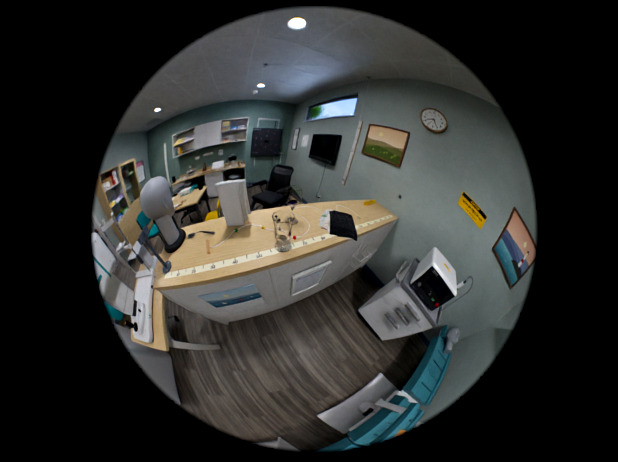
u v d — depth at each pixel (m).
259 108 1.672
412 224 0.895
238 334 0.614
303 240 0.518
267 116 1.969
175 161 1.074
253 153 2.488
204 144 1.367
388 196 1.075
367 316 0.846
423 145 0.542
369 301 0.952
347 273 1.257
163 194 0.157
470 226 0.317
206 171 1.812
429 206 0.699
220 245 0.385
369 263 1.472
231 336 0.564
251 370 0.343
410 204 0.876
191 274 0.240
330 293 1.214
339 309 1.068
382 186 1.106
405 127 0.601
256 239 0.463
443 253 0.602
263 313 0.804
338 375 0.435
